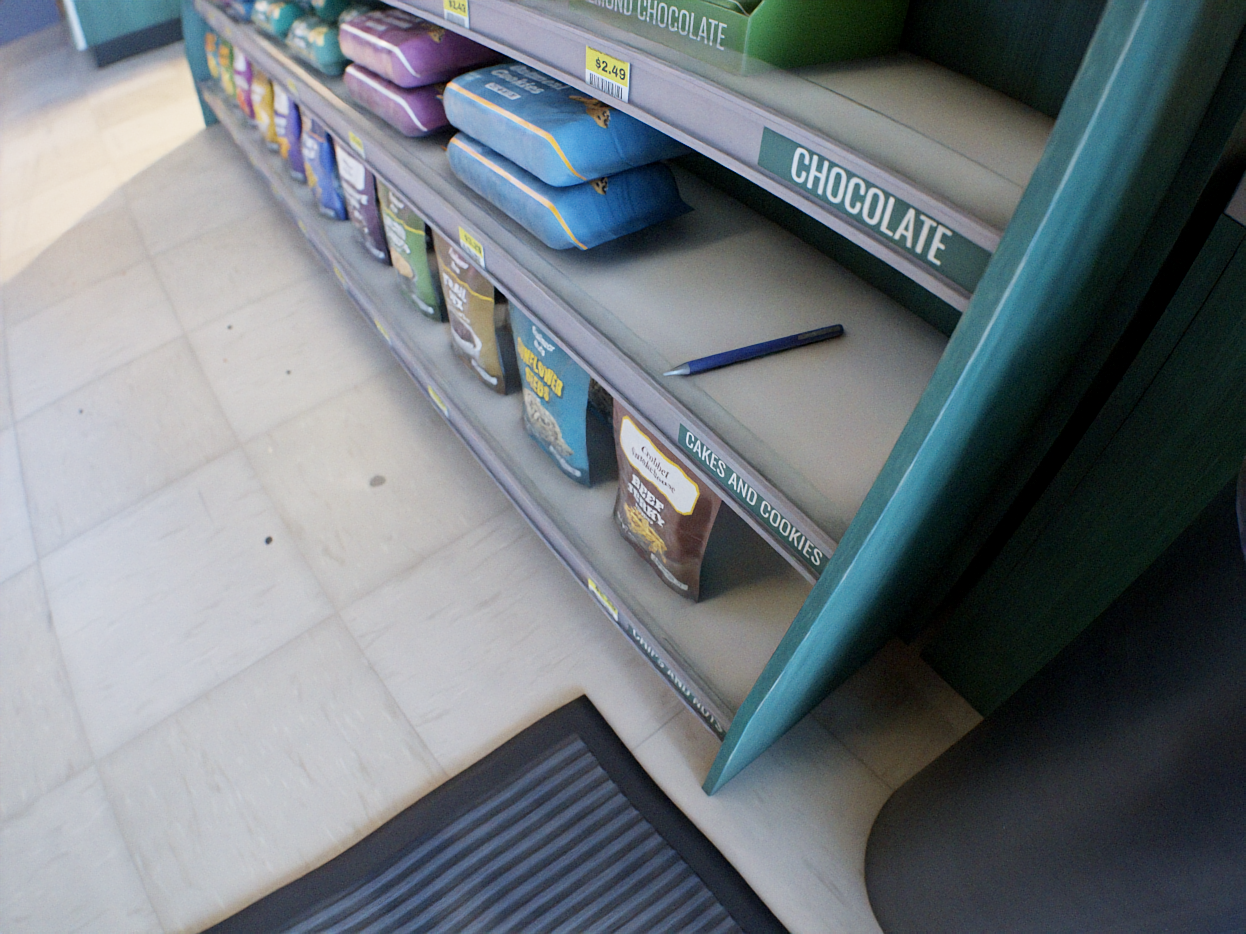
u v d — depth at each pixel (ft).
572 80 1.331
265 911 1.627
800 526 1.272
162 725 1.948
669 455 1.683
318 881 1.708
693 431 1.413
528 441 2.340
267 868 1.722
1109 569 1.574
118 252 3.666
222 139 4.724
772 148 1.044
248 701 2.048
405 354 2.586
